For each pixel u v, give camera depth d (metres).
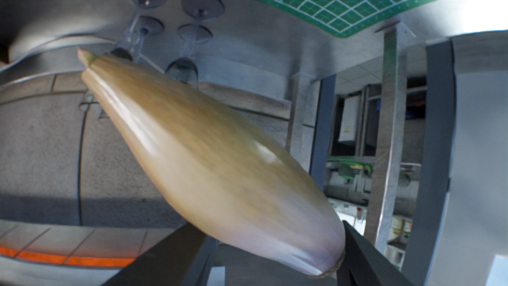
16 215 0.190
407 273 1.353
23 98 0.149
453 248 1.063
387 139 0.243
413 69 1.553
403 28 0.211
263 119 0.492
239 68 0.388
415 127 2.278
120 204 0.356
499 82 0.765
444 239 1.117
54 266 0.118
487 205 0.902
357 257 0.068
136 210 0.377
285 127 0.527
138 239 0.279
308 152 0.577
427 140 1.254
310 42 0.297
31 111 0.180
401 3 0.165
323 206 0.055
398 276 0.059
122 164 0.346
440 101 1.147
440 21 0.173
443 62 1.081
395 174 0.251
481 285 0.888
